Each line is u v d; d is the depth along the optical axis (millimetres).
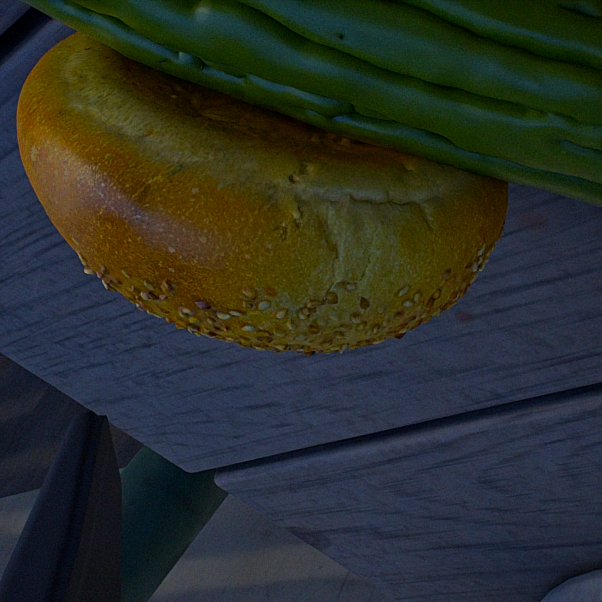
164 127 182
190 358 364
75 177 182
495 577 415
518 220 257
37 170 189
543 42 171
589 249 256
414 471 370
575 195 187
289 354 340
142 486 567
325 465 390
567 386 302
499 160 185
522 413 323
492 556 401
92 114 185
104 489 124
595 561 377
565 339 286
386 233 179
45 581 111
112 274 189
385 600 874
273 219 176
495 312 287
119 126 183
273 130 190
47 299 365
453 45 172
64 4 192
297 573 979
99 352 383
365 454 374
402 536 415
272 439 390
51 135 186
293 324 184
